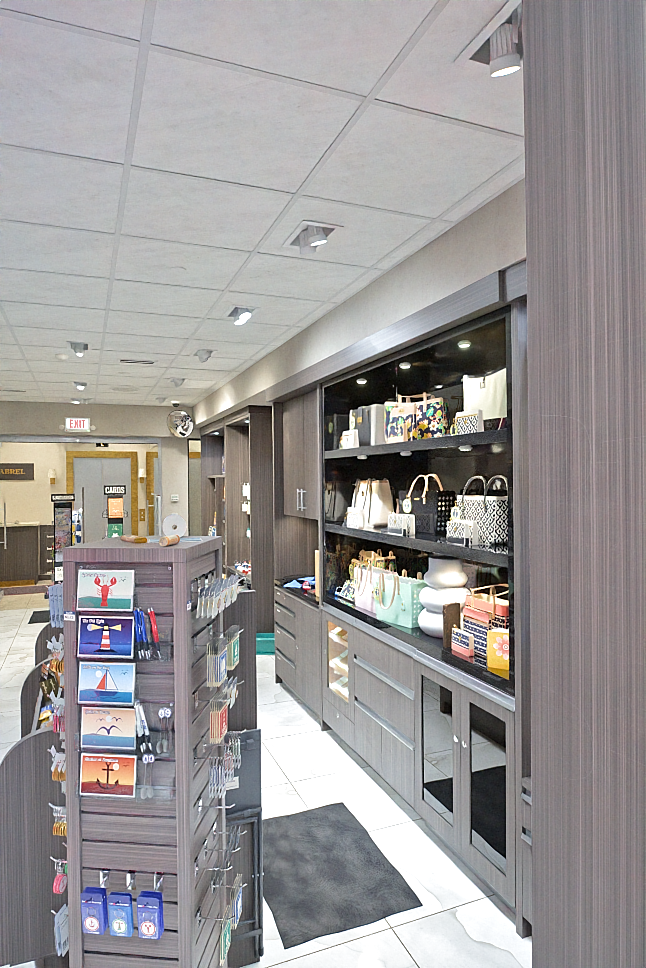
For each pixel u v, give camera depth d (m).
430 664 2.845
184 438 8.980
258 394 5.529
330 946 2.231
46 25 1.394
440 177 2.144
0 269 3.014
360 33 1.440
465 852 2.593
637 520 0.552
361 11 1.371
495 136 1.886
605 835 0.588
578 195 0.613
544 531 0.665
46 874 1.903
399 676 3.131
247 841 2.148
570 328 0.626
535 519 0.678
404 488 3.927
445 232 2.610
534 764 0.681
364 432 3.832
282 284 3.307
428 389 3.644
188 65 1.546
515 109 1.748
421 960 2.160
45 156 1.971
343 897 2.492
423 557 3.715
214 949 1.801
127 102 1.694
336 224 2.537
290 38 1.454
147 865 1.575
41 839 1.899
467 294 2.455
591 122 0.596
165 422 8.585
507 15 1.375
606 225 0.581
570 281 0.625
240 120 1.790
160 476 8.863
